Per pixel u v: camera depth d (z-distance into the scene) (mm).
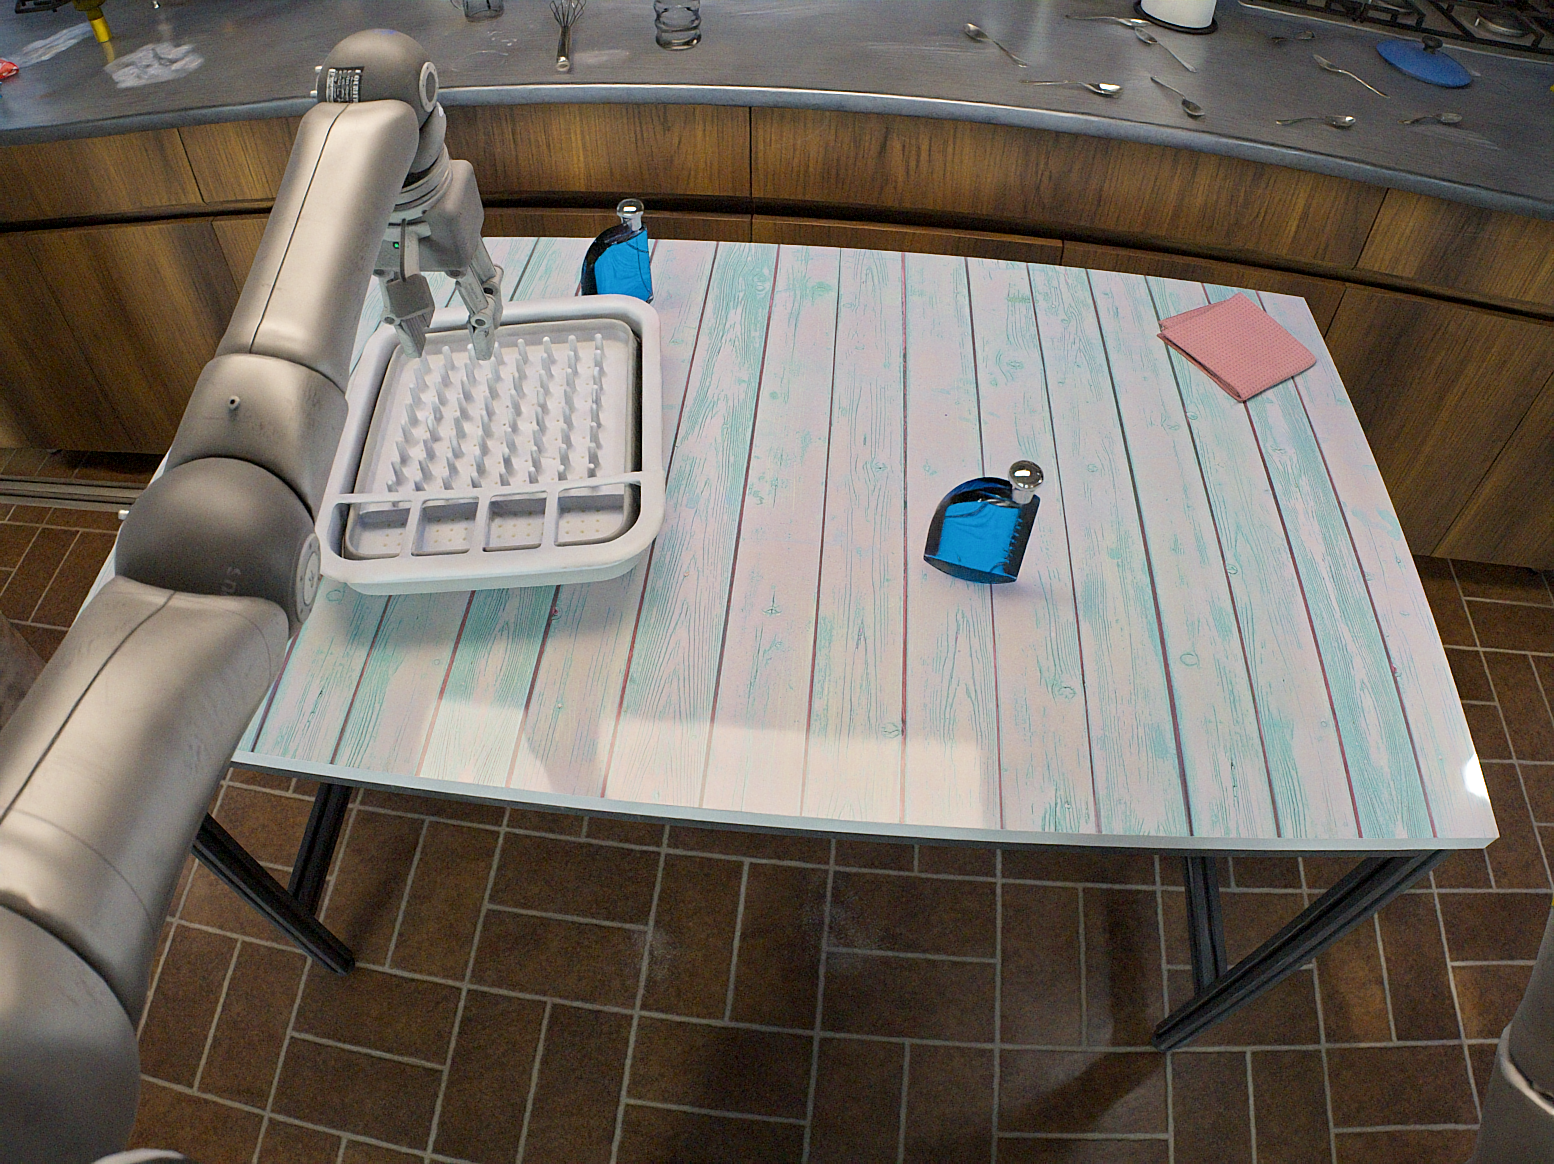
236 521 394
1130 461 984
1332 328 1451
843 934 1495
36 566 1950
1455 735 779
